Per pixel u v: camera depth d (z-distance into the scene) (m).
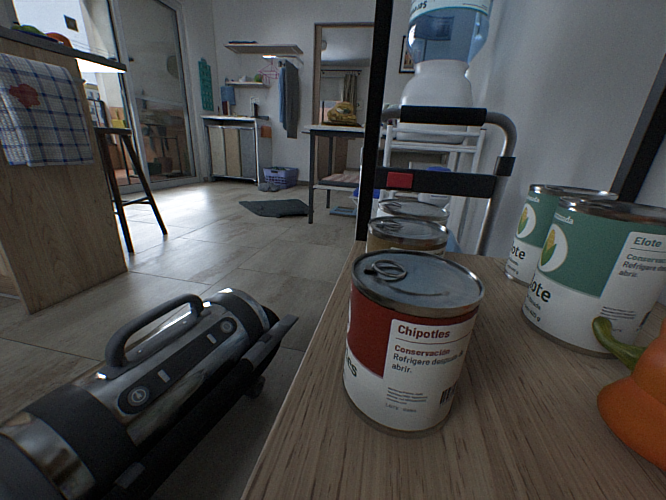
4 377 0.722
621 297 0.184
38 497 0.335
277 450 0.128
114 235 1.227
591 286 0.191
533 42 0.666
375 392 0.134
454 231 1.198
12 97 0.788
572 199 0.226
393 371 0.125
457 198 1.219
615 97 0.388
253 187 3.797
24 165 0.899
